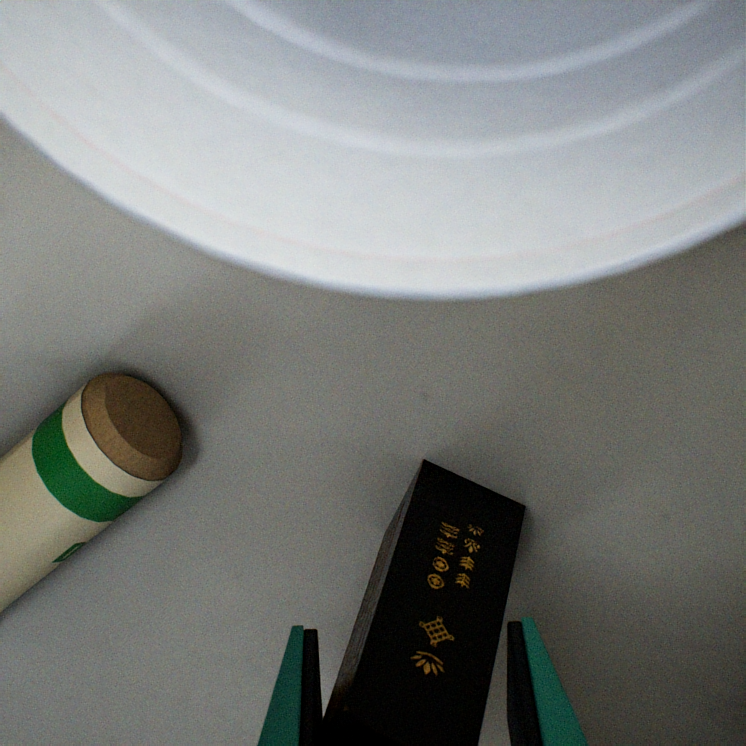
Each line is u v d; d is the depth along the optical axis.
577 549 0.247
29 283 0.245
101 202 0.235
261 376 0.244
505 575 0.228
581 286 0.225
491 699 0.265
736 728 0.257
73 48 0.113
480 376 0.236
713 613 0.247
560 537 0.247
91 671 0.282
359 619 0.228
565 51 0.126
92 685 0.283
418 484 0.239
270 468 0.252
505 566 0.230
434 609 0.216
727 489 0.236
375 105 0.122
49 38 0.112
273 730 0.202
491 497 0.243
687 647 0.252
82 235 0.238
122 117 0.112
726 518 0.238
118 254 0.239
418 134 0.119
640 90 0.115
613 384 0.231
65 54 0.112
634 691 0.258
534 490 0.243
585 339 0.229
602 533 0.245
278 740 0.200
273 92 0.120
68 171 0.107
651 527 0.242
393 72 0.128
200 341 0.243
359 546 0.256
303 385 0.243
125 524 0.264
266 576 0.263
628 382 0.231
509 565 0.231
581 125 0.114
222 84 0.118
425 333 0.234
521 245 0.107
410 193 0.114
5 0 0.110
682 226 0.101
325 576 0.260
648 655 0.254
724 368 0.226
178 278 0.238
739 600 0.245
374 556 0.256
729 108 0.106
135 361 0.247
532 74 0.125
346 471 0.249
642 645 0.253
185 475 0.256
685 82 0.111
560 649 0.257
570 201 0.109
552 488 0.242
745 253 0.217
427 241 0.110
